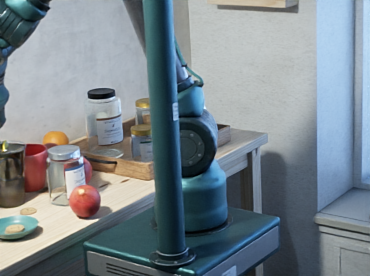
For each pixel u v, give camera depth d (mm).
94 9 2516
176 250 1659
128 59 2672
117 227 1851
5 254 1756
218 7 2828
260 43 2773
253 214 1886
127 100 2695
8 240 1825
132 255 1714
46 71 2389
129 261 1718
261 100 2828
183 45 2899
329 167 2848
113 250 1742
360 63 2884
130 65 2684
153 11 1525
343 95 2863
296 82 2736
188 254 1685
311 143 2764
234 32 2818
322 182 2820
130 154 2326
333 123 2829
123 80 2666
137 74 2718
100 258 1763
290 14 2684
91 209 1894
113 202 2010
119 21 2614
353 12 2842
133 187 2101
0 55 1782
